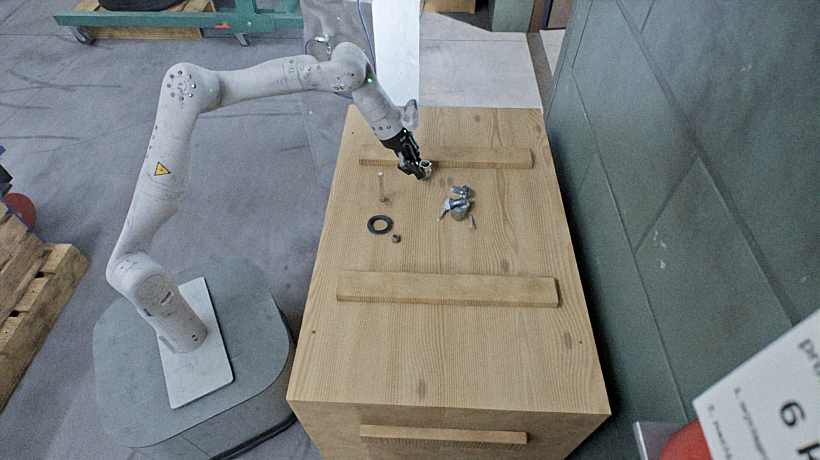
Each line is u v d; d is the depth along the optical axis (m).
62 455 1.303
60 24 2.674
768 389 0.267
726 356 0.560
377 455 1.067
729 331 0.556
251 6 2.529
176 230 1.834
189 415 1.081
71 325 1.568
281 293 1.640
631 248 0.829
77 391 1.421
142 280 0.937
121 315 1.254
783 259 0.475
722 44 0.584
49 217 1.887
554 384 0.803
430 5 2.980
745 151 0.536
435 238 1.016
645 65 0.793
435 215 1.059
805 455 0.240
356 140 1.235
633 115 0.833
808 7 0.452
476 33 2.822
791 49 0.472
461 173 1.148
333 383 0.809
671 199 0.695
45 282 1.533
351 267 0.968
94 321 1.577
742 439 0.287
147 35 2.809
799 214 0.456
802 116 0.456
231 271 1.343
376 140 1.234
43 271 1.563
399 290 0.905
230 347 1.190
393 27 1.497
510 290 0.902
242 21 2.598
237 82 0.930
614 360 0.884
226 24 2.610
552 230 1.027
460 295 0.896
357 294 0.900
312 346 0.855
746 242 0.533
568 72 1.231
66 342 1.527
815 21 0.444
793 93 0.468
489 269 0.961
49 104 2.397
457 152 1.166
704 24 0.623
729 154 0.565
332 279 0.950
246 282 1.318
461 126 1.269
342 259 0.982
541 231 1.025
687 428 0.389
